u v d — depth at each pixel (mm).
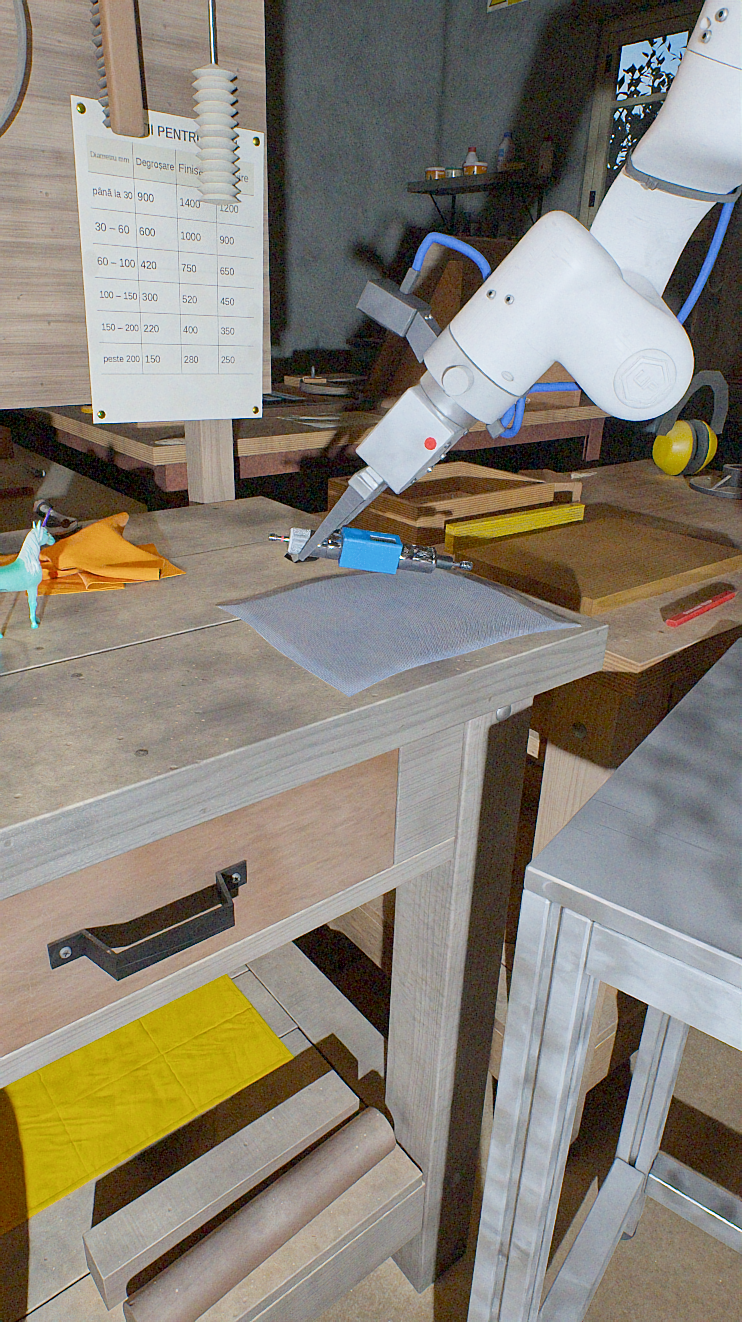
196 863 548
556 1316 851
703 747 577
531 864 454
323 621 672
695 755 567
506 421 622
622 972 437
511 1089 515
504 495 1115
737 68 466
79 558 744
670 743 581
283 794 576
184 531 913
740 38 458
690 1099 1242
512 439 1566
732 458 3213
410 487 1248
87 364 863
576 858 460
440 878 758
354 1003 1394
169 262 879
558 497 1285
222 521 955
